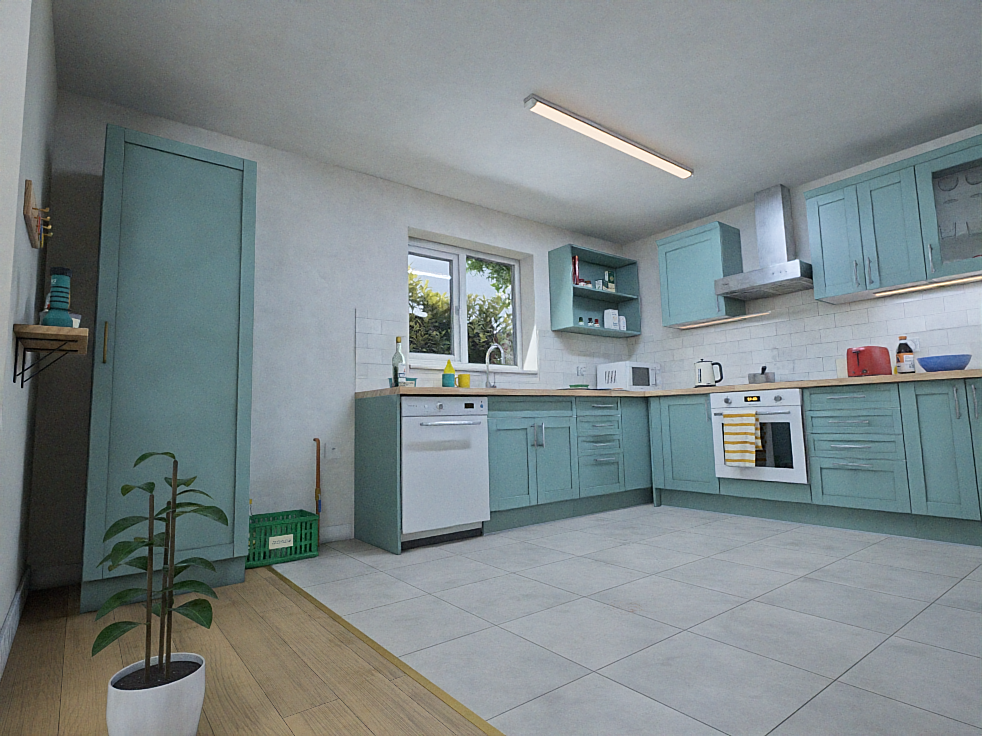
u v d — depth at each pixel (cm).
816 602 200.7
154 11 216.2
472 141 323.3
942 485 279.6
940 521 284.0
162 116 289.4
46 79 206.3
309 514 299.7
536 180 378.5
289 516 310.0
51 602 222.5
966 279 303.3
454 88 271.2
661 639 171.0
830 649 160.8
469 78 263.5
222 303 244.9
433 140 321.0
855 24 233.1
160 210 233.3
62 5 212.0
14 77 147.9
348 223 350.7
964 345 318.2
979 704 129.1
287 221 326.2
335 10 218.0
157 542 128.2
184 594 228.8
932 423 284.0
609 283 489.8
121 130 226.6
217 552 233.0
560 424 370.1
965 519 276.1
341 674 152.5
